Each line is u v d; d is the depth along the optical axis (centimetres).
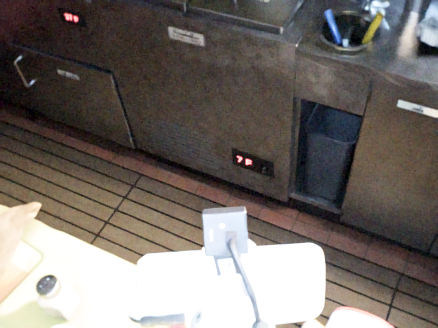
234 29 141.7
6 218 97.3
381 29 136.5
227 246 45.2
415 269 186.9
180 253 53.0
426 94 127.7
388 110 137.7
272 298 47.0
